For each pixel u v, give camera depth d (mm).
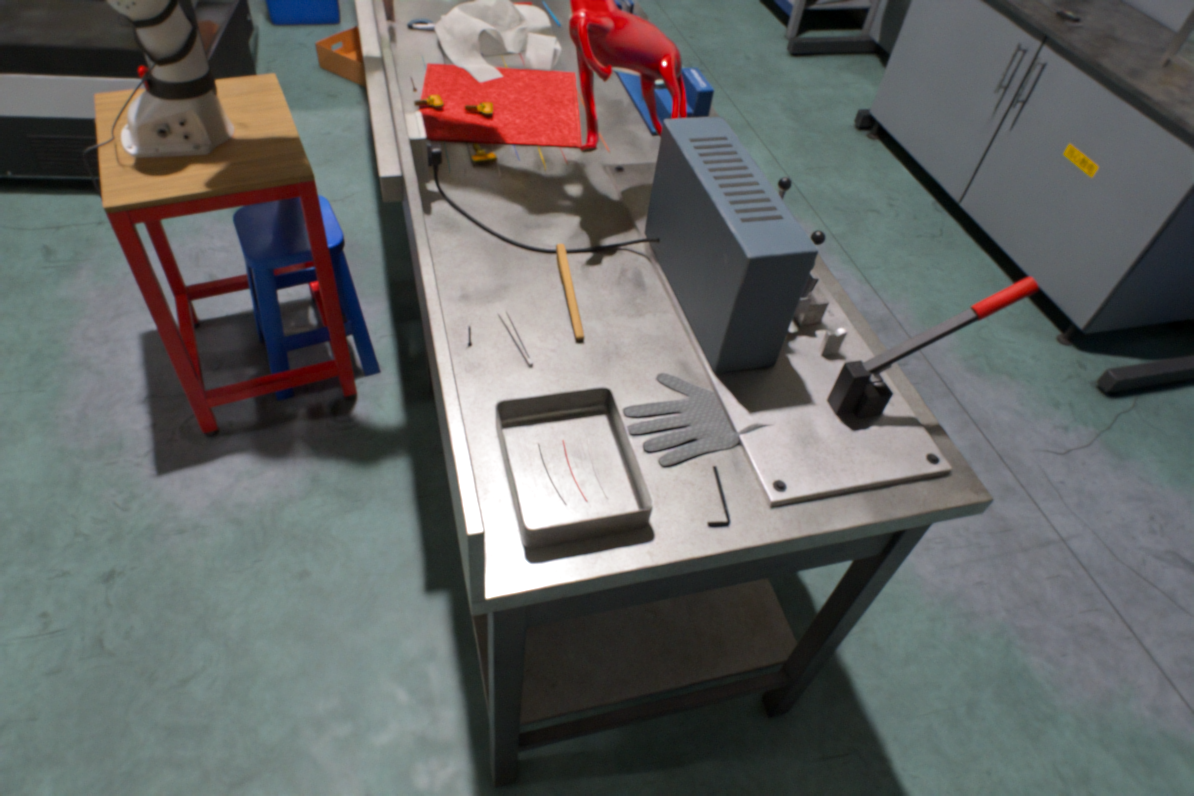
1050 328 2615
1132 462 2231
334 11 3660
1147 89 2171
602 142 1539
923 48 3001
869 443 1043
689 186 1101
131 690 1562
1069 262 2483
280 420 2061
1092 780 1610
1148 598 1923
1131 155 2234
